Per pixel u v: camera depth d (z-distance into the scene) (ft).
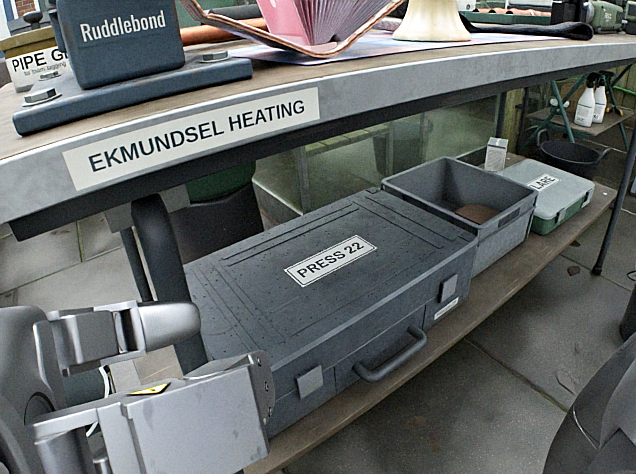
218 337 1.669
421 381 3.045
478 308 2.374
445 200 3.563
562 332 3.309
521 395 2.814
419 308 2.060
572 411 0.899
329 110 0.695
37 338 0.312
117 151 0.506
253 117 0.611
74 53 0.531
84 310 0.471
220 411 0.299
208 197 3.937
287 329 1.691
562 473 0.959
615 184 5.825
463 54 0.874
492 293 2.480
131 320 0.533
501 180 2.956
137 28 0.569
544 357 3.097
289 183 6.506
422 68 0.789
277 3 0.856
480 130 8.397
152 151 0.537
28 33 1.028
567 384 2.819
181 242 4.405
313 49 0.830
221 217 4.142
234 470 0.291
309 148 4.524
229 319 1.755
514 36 1.353
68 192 0.487
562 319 3.447
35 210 0.468
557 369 2.960
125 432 0.260
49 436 0.226
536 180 3.422
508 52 0.955
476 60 0.886
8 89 1.359
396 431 2.683
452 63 0.839
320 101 0.676
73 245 5.265
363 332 1.807
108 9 0.531
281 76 0.696
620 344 3.082
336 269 2.037
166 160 0.555
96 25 0.530
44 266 4.831
